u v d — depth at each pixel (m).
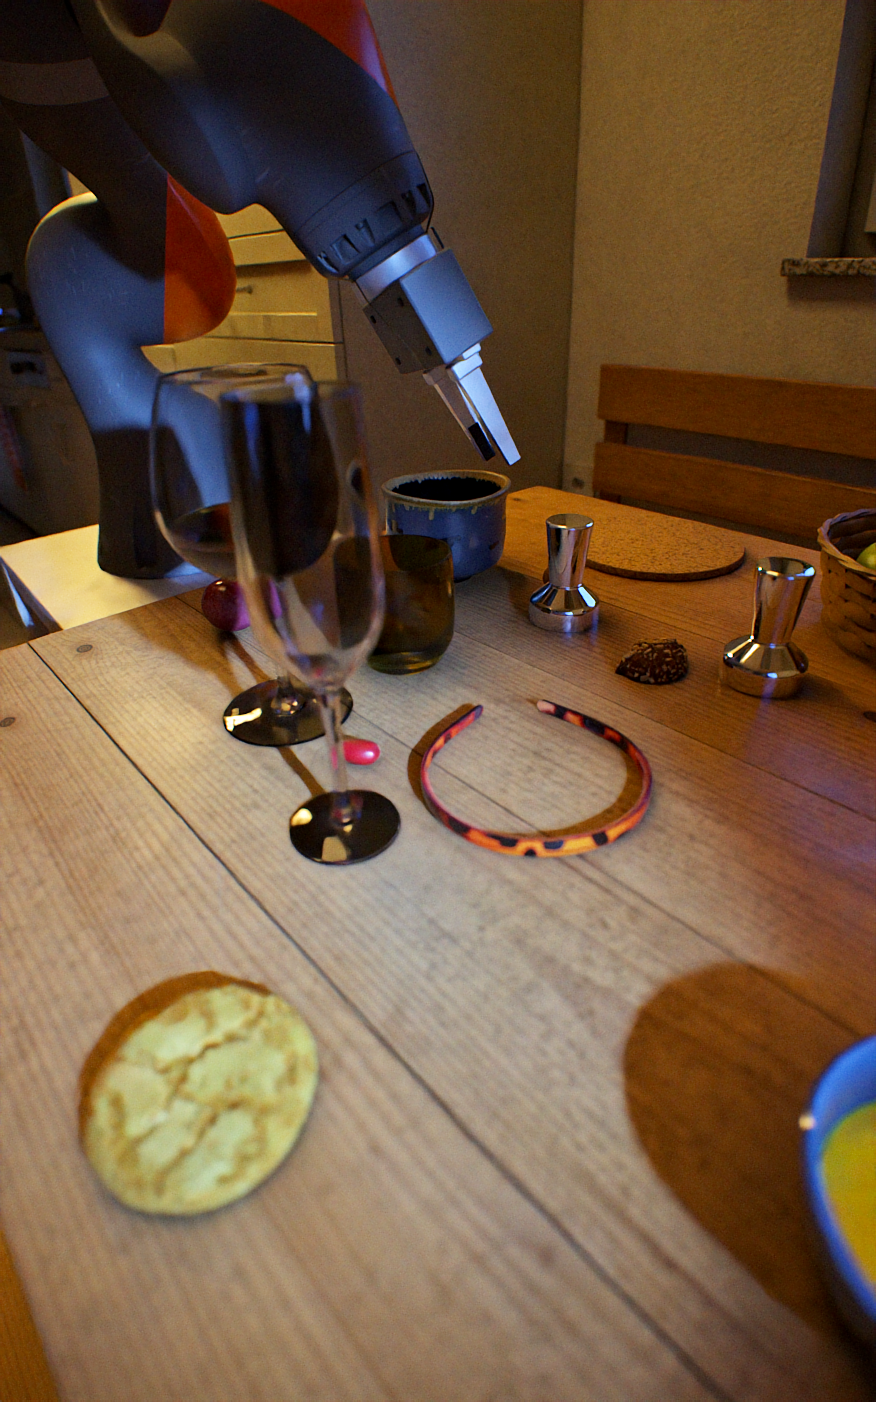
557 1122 0.231
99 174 0.678
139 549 0.908
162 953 0.297
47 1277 0.196
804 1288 0.186
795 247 1.033
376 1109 0.237
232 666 0.520
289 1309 0.189
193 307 0.815
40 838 0.362
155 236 0.738
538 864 0.335
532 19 1.063
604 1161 0.220
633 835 0.350
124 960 0.294
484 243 1.165
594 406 1.411
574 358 1.403
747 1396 0.167
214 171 0.412
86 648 0.555
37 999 0.279
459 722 0.431
